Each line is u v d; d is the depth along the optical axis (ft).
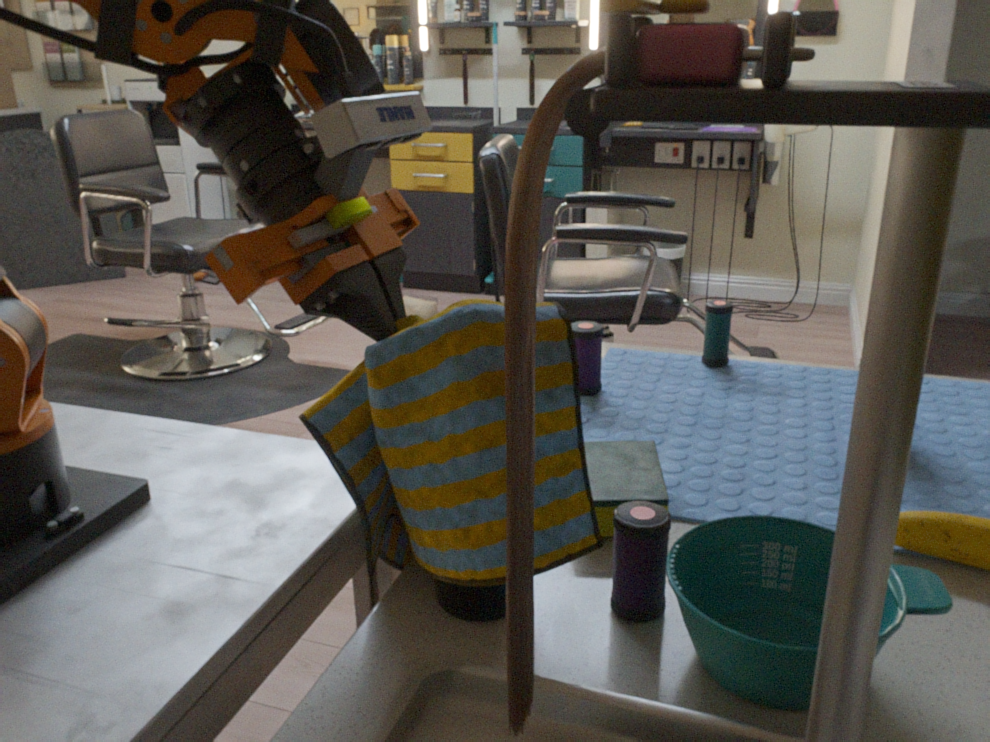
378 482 1.835
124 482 2.065
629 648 1.702
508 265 0.787
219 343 11.628
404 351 1.592
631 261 9.888
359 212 1.762
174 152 15.167
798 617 1.758
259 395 10.335
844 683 0.840
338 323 13.035
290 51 1.677
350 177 1.719
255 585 1.752
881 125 0.620
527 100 14.175
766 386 2.938
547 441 1.626
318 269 1.687
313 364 11.396
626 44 0.674
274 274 1.613
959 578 1.910
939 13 9.152
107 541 1.912
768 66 0.636
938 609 1.500
